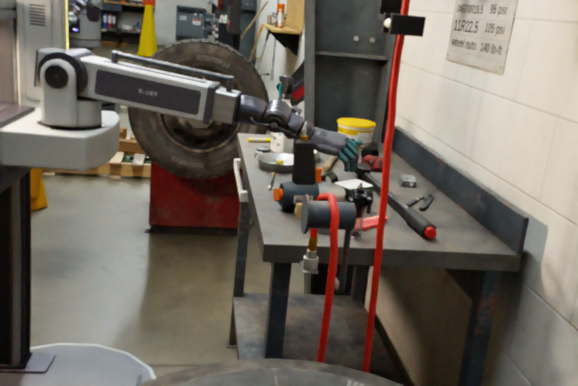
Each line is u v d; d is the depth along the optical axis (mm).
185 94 1594
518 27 1679
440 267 1492
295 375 1125
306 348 2320
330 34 2664
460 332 1920
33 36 1735
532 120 1580
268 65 7613
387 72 2647
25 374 1988
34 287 3074
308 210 1246
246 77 3395
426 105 2298
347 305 2680
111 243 3658
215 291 3193
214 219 3873
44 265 3311
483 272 1544
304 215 1279
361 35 2684
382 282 2697
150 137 3412
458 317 1938
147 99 1602
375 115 2786
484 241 1574
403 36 1343
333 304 2675
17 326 1968
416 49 2441
